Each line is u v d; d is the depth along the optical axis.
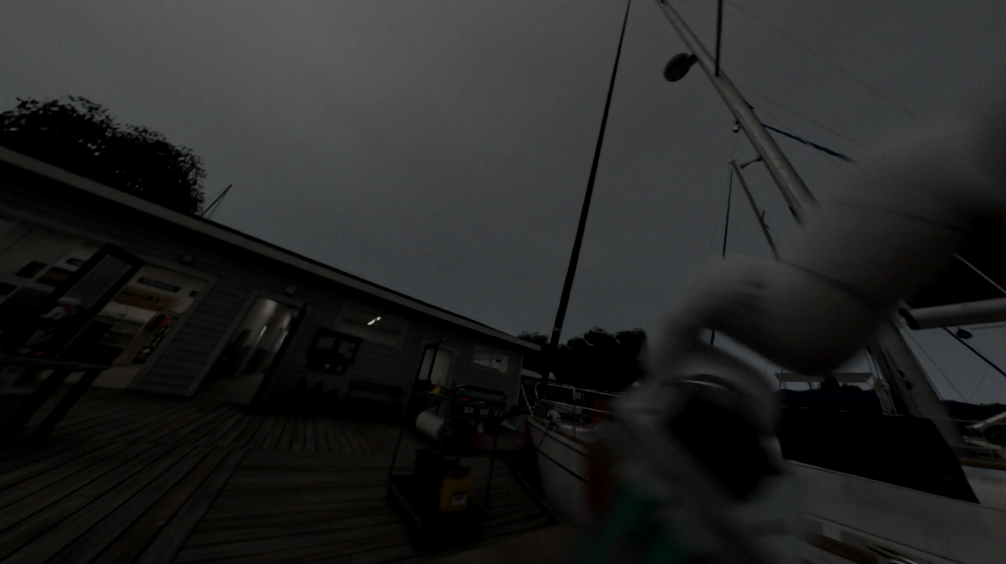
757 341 0.190
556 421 4.082
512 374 8.705
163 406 3.110
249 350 6.865
